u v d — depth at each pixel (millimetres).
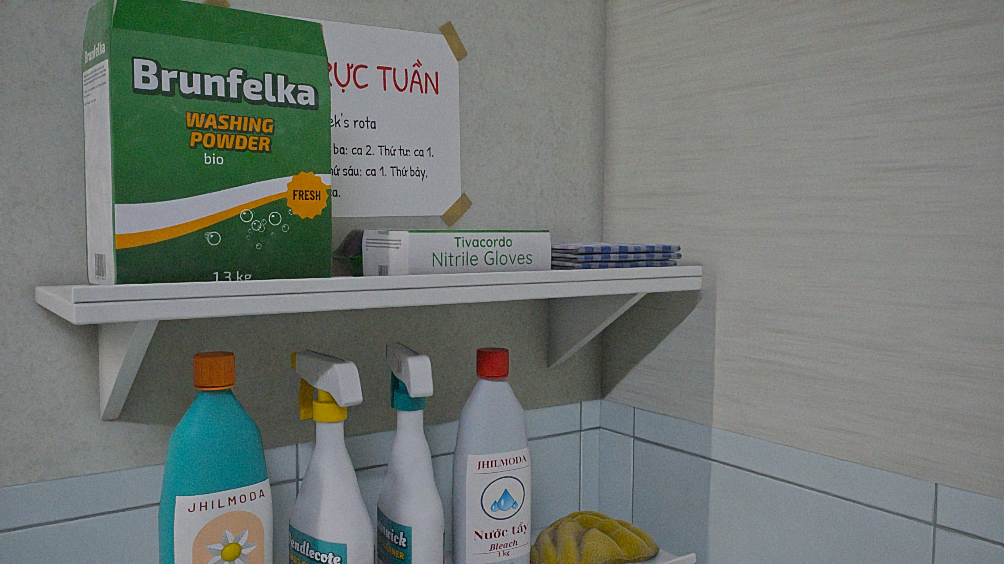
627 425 1149
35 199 779
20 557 789
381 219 980
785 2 924
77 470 812
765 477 968
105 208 695
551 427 1142
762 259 960
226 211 730
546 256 894
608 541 1021
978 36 763
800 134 915
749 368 980
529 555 978
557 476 1153
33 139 775
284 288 710
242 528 773
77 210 799
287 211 764
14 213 770
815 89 898
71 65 789
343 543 809
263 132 746
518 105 1080
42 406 792
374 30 959
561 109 1119
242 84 733
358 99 953
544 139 1106
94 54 703
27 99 771
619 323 1153
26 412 785
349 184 953
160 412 853
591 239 1162
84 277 806
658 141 1083
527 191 1096
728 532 1013
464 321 1052
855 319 870
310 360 844
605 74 1159
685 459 1065
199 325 869
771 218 949
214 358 763
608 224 1164
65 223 794
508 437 945
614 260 947
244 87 734
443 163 1020
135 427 840
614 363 1164
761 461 971
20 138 769
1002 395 757
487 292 827
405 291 776
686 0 1038
